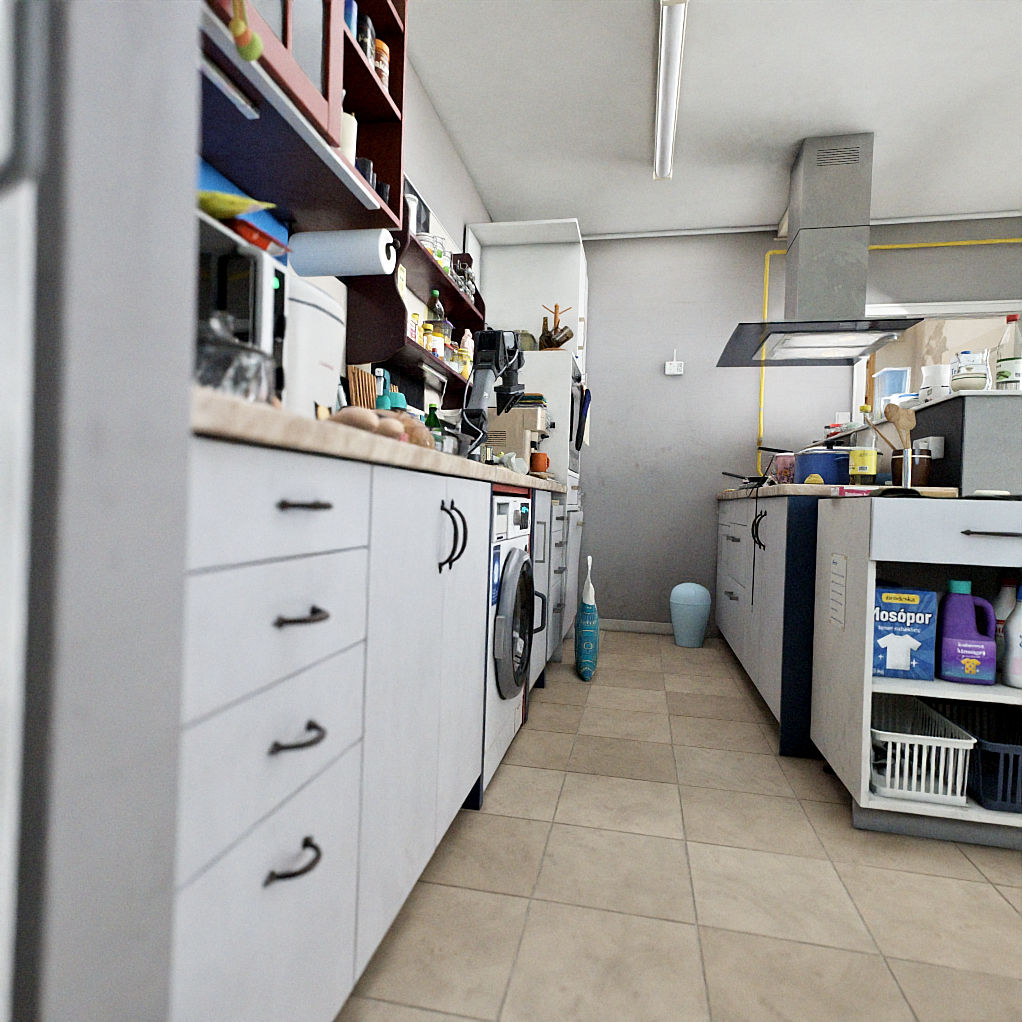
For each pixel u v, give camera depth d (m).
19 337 0.353
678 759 2.155
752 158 3.326
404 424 1.400
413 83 2.716
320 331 1.180
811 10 2.348
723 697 2.877
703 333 4.189
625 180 3.583
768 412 4.112
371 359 2.141
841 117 2.968
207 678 0.619
